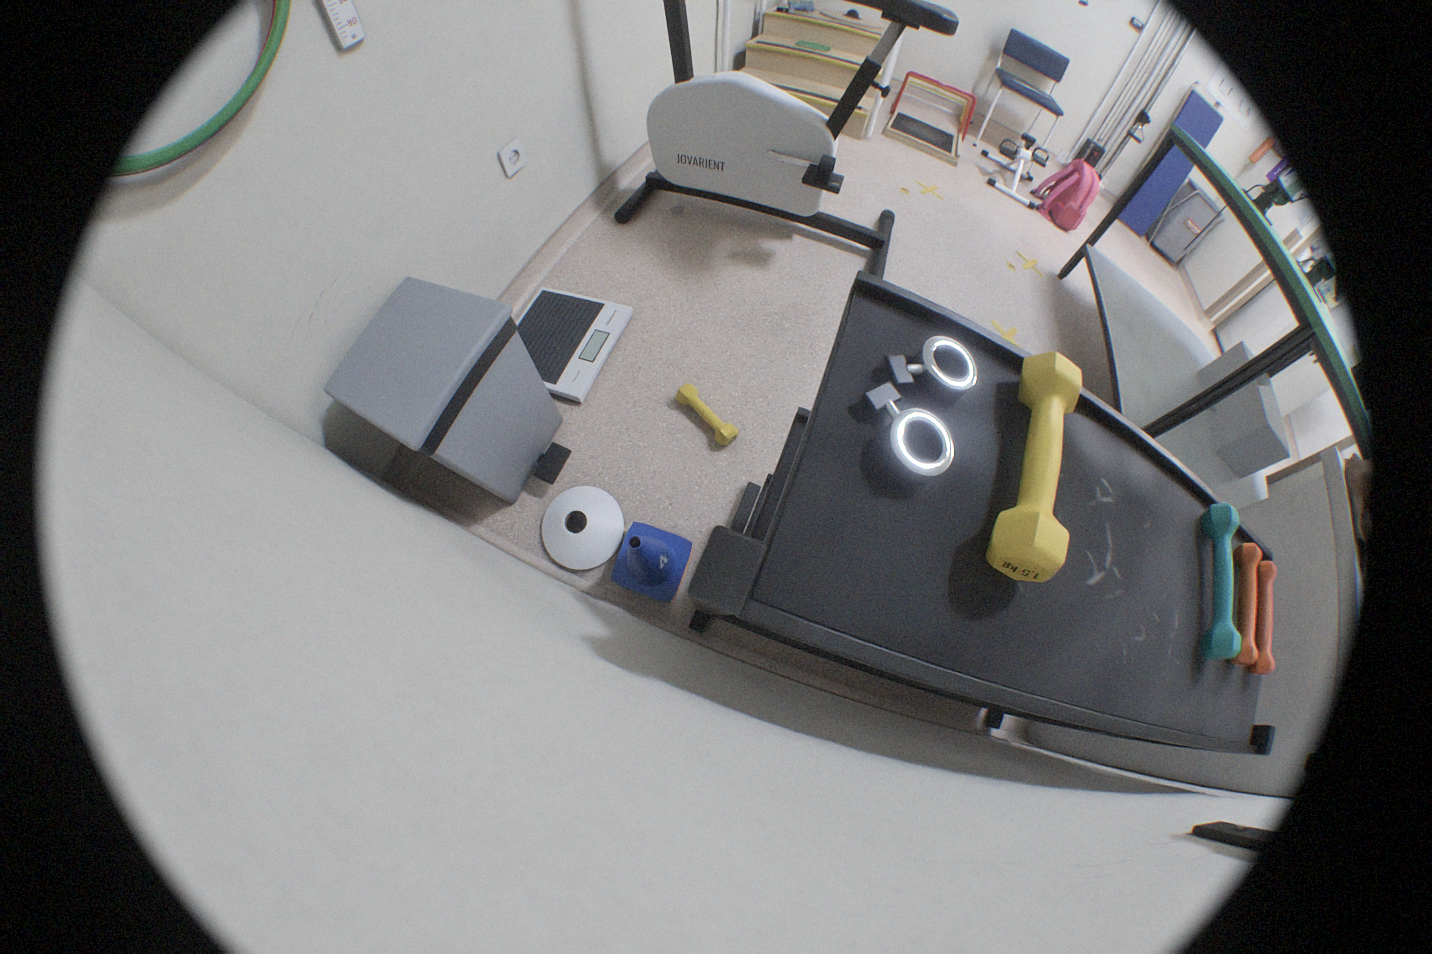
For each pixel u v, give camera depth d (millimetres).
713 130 935
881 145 1476
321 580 112
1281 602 219
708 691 303
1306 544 189
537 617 296
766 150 947
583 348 1025
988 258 1238
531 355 1018
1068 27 797
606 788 90
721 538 213
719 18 1146
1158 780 303
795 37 1395
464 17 409
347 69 303
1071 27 785
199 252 254
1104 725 185
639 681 241
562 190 1037
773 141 912
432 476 946
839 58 1316
